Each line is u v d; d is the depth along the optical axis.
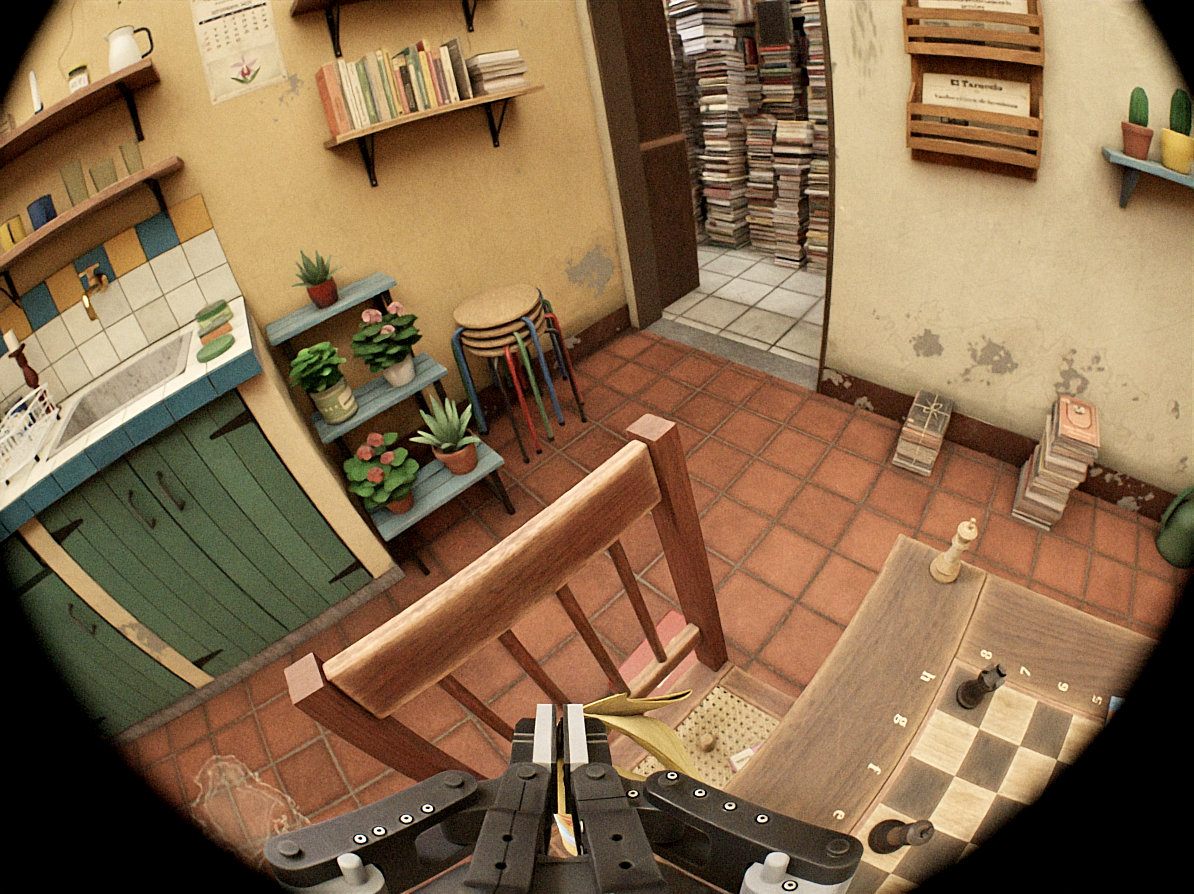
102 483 0.645
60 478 0.535
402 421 1.735
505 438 1.866
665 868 0.055
